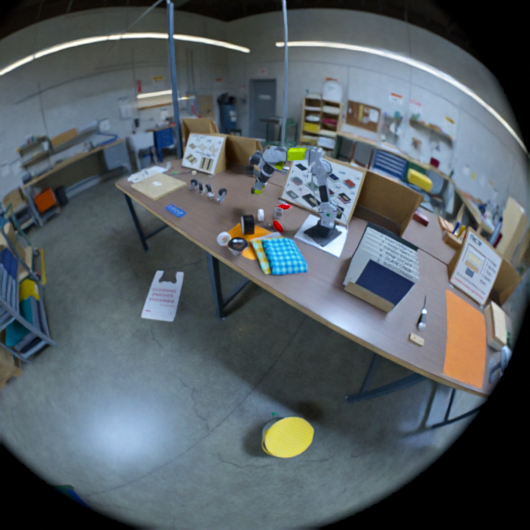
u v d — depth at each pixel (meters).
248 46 4.174
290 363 1.092
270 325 1.351
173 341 1.259
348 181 0.880
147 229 2.357
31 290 1.286
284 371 1.050
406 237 0.814
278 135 5.487
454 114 1.428
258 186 0.858
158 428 0.713
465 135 1.405
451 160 2.060
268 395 0.924
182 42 3.517
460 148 1.699
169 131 4.265
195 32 3.533
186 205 1.118
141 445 0.578
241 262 0.759
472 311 0.306
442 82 1.233
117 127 3.677
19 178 2.230
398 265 0.466
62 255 1.967
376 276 0.517
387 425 0.471
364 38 2.064
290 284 0.662
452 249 0.672
